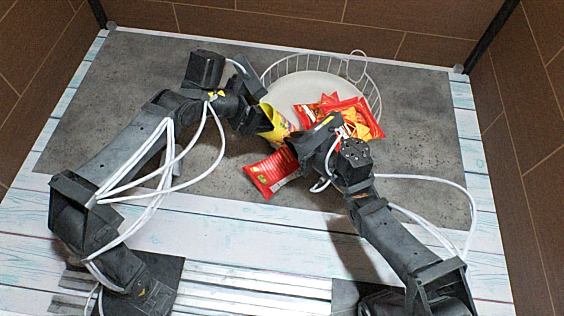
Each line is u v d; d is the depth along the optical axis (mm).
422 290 499
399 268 563
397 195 1099
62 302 864
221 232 1013
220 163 1126
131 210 1034
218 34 1405
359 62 1389
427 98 1310
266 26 1343
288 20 1308
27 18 1032
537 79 973
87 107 1214
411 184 1121
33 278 923
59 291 910
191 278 906
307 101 1269
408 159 1169
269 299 927
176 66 1331
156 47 1377
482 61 1289
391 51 1370
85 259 556
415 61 1397
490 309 939
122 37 1397
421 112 1274
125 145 580
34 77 1093
